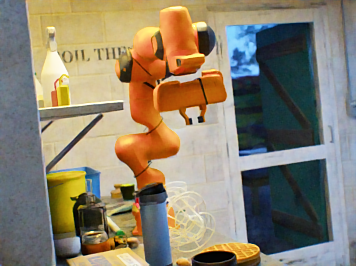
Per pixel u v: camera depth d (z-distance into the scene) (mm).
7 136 905
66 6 3307
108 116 3392
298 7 3856
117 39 3414
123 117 3424
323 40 3926
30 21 3236
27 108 916
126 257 1453
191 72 1402
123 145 1953
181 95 1370
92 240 1546
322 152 3920
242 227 3703
